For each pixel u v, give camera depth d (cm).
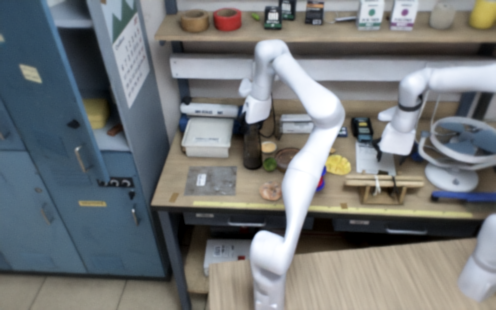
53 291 221.8
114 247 200.0
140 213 181.6
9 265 217.9
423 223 152.6
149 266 208.7
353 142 176.3
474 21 142.7
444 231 154.6
